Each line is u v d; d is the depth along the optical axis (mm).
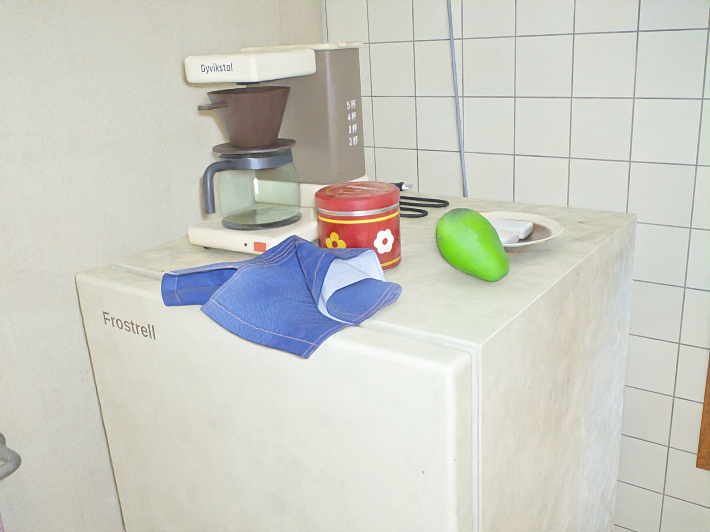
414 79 1304
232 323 730
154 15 1066
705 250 1093
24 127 925
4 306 937
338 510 742
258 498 820
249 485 823
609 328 1006
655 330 1177
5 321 942
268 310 736
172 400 865
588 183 1171
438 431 628
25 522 1007
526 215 980
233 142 938
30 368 981
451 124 1287
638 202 1132
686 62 1031
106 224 1050
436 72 1274
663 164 1092
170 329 823
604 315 974
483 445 681
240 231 941
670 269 1133
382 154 1395
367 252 829
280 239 907
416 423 641
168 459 912
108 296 881
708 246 1088
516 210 1100
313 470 746
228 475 842
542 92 1171
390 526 702
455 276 824
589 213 1059
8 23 888
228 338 765
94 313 913
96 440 1089
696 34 1012
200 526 915
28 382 982
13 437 974
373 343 659
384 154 1393
